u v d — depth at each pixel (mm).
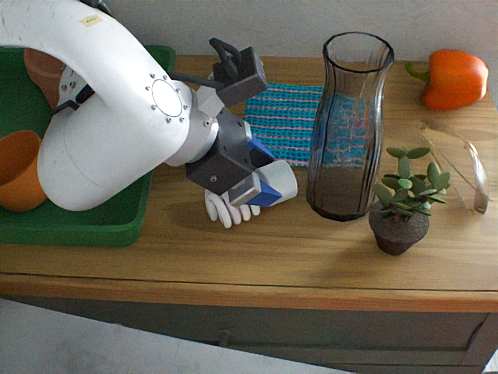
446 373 770
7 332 550
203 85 514
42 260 655
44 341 544
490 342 704
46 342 543
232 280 635
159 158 455
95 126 442
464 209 695
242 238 672
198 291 628
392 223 625
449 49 786
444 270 638
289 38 874
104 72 416
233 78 538
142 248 664
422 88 844
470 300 615
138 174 471
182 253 659
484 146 764
